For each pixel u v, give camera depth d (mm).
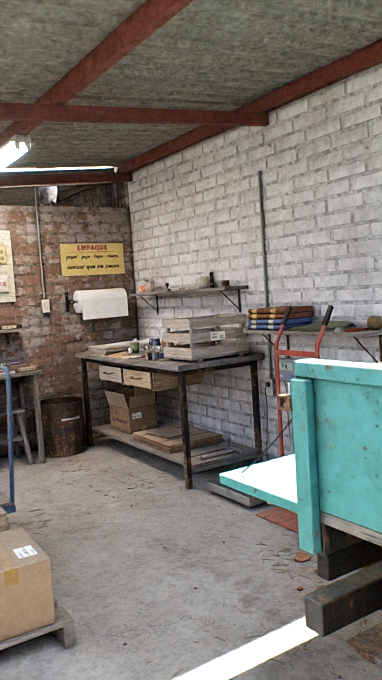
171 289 5437
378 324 3367
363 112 3468
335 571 1519
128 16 2577
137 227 5857
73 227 5652
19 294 5401
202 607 2589
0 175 5621
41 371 5013
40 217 5483
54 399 5565
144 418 5285
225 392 4891
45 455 5272
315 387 1423
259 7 2674
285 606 2552
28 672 2216
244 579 2812
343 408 1355
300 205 3972
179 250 5261
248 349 4374
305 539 1461
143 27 2477
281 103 3947
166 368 4149
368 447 1305
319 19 2876
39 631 2288
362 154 3506
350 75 3498
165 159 5315
